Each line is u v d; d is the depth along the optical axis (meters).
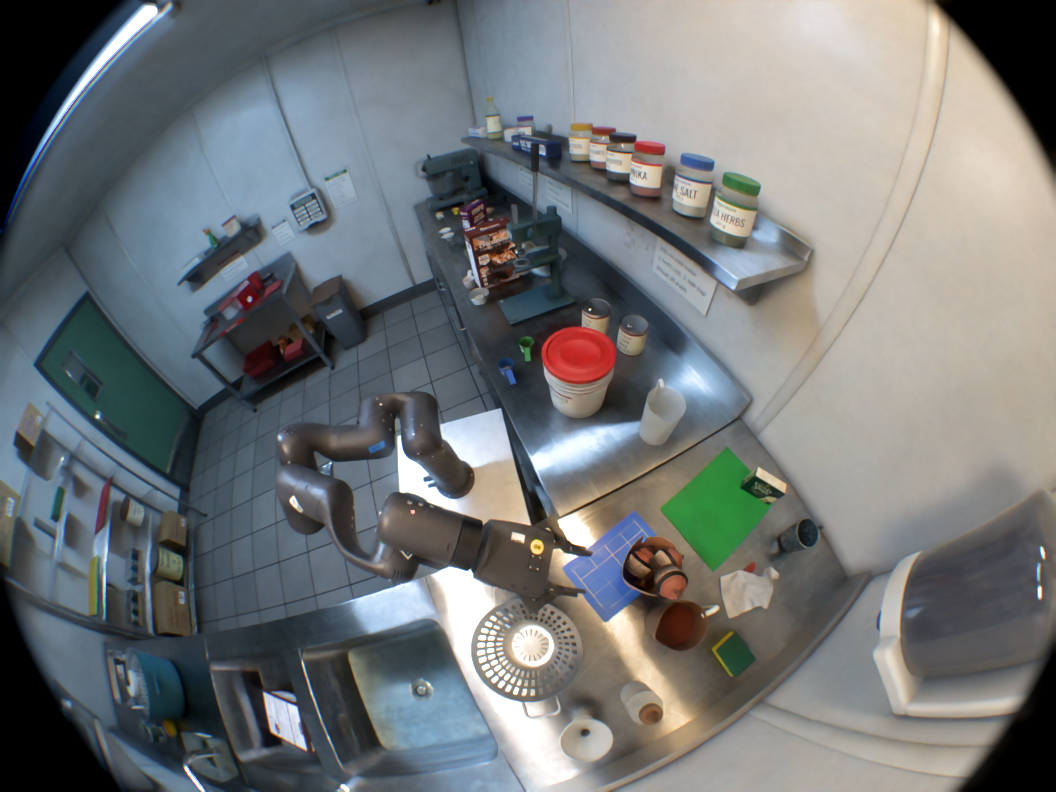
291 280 2.142
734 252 0.487
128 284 1.017
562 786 0.379
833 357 0.521
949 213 0.140
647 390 0.994
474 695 0.549
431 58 1.295
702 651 0.562
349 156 1.653
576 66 0.730
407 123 1.660
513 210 0.917
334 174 1.698
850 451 0.535
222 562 1.490
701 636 0.480
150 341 1.489
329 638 0.613
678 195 0.549
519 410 0.989
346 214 2.004
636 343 1.014
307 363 2.573
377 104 1.432
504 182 1.961
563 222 1.485
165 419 1.732
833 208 0.368
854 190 0.303
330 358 2.567
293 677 0.526
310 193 1.642
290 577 1.484
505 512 0.867
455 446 0.996
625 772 0.363
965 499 0.219
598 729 0.445
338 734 0.469
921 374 0.311
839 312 0.464
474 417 1.053
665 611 0.561
